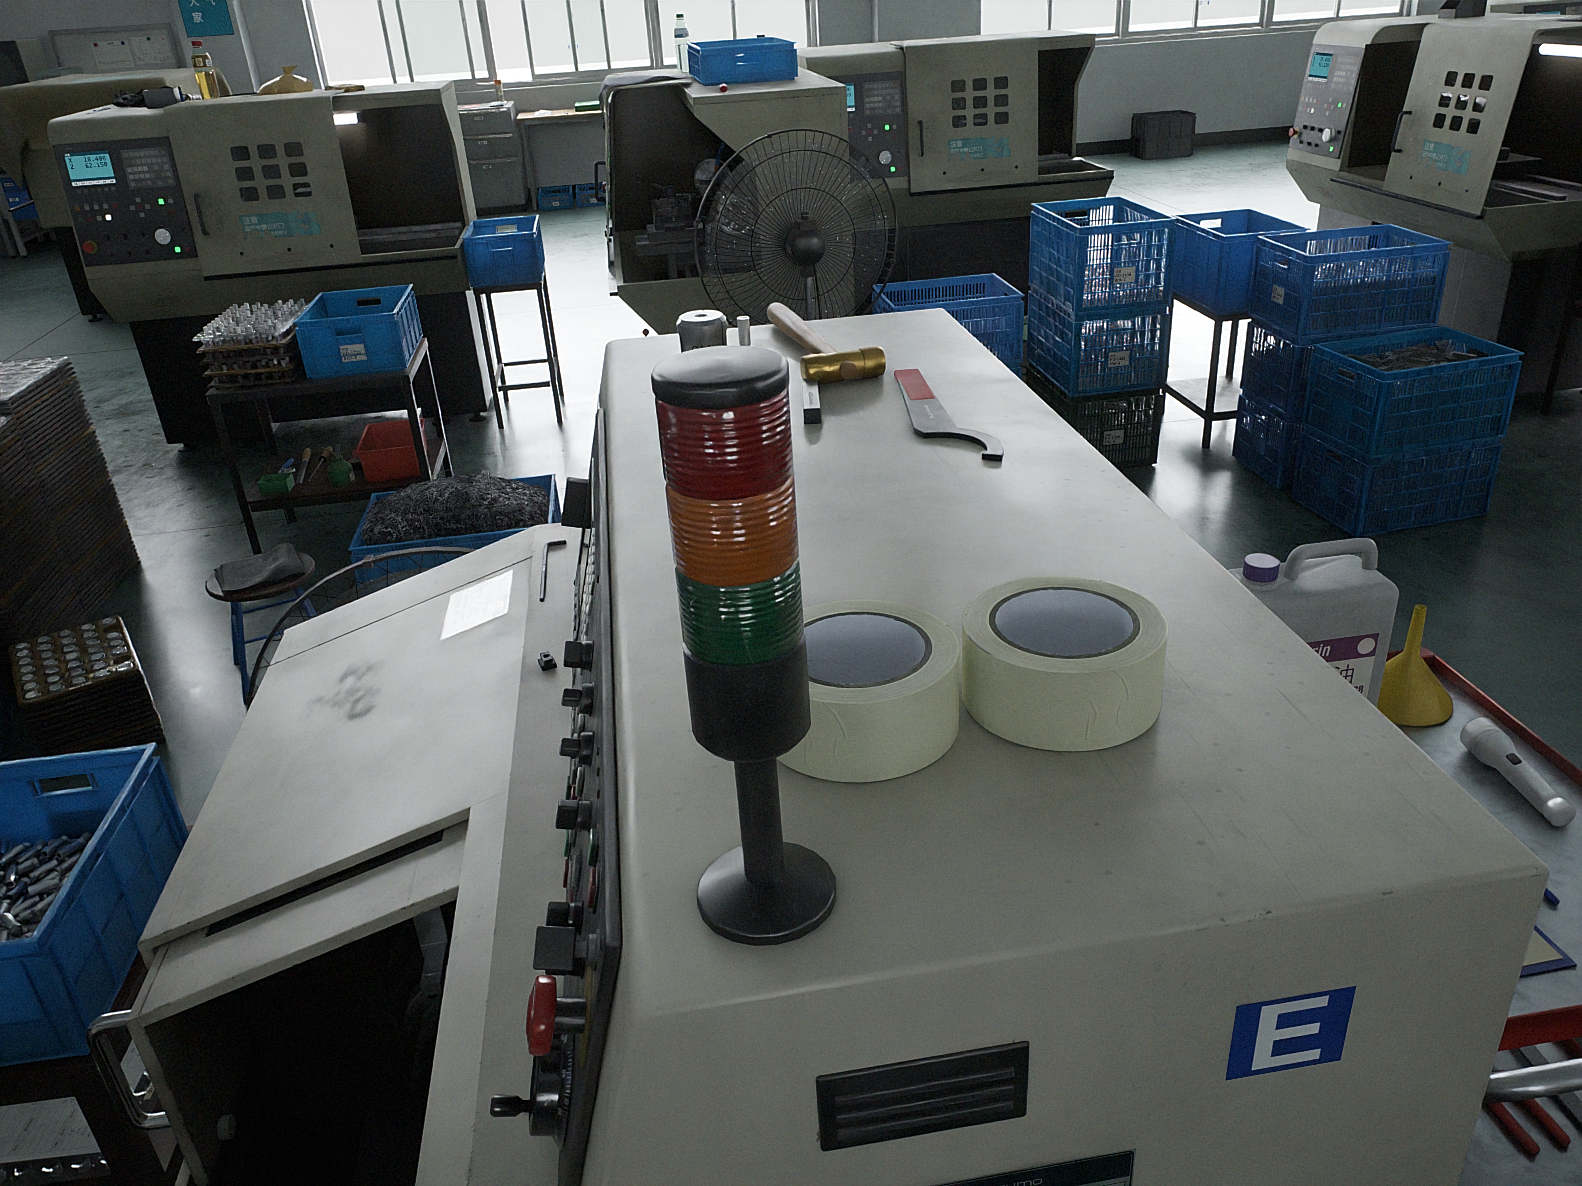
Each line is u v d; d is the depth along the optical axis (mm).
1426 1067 601
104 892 1608
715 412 428
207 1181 1104
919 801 619
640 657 767
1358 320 4148
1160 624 667
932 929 537
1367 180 5289
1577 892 1267
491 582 1479
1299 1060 582
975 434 1076
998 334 4311
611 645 823
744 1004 510
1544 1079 1018
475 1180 719
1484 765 1468
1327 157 5573
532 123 10501
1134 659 636
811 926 538
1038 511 934
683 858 590
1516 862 554
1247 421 4570
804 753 638
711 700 487
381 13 10534
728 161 3818
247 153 5527
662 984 516
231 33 10080
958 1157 576
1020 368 4374
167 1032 1056
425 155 5647
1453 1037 594
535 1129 664
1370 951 556
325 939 1003
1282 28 11776
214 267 4927
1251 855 568
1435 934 558
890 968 518
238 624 3409
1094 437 4603
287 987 1169
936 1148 571
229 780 1284
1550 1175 1347
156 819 1783
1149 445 4649
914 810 613
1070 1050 554
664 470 457
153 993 1027
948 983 523
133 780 1710
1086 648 721
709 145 5075
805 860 569
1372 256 4051
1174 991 548
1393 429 3865
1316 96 5637
